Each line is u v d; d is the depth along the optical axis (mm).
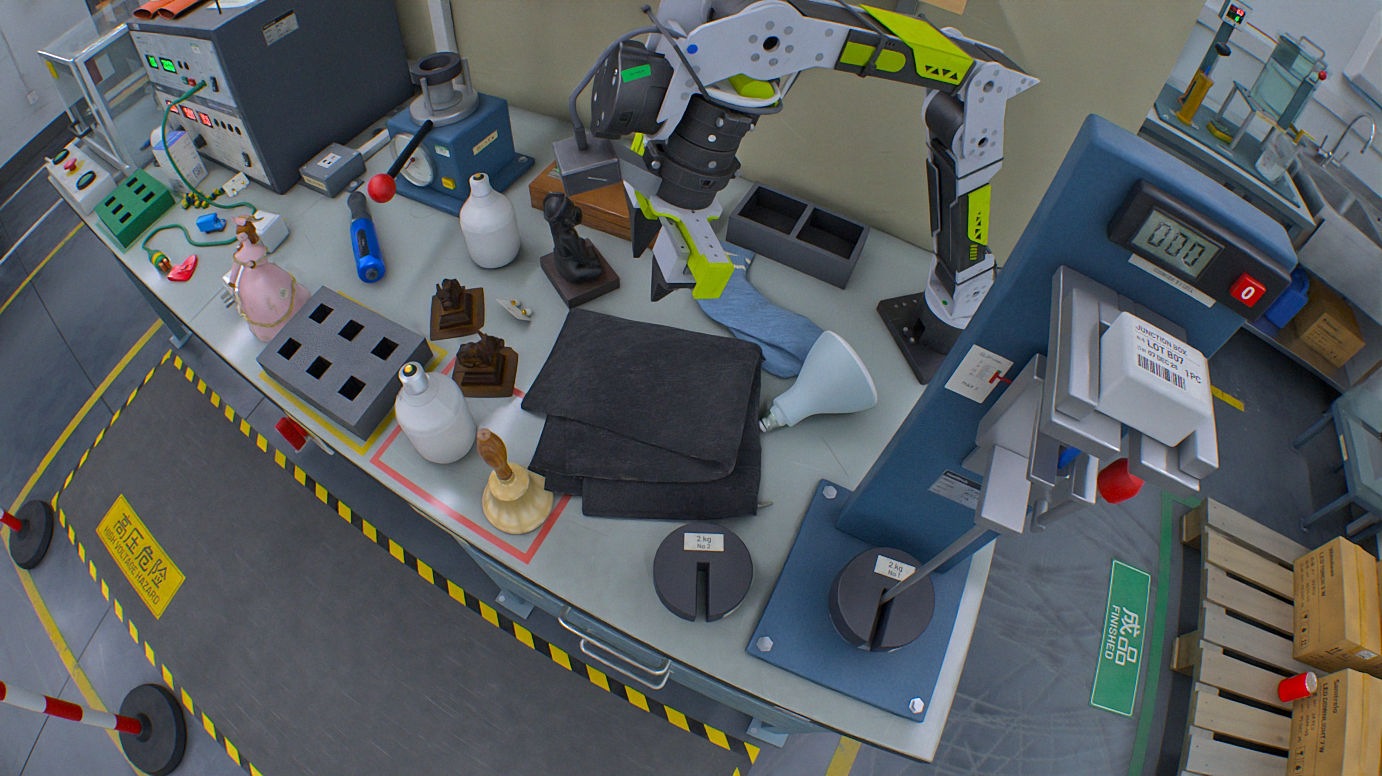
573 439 665
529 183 959
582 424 676
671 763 1112
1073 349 231
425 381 570
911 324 815
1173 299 262
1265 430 1775
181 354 1591
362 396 652
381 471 639
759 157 955
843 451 709
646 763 1108
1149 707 1179
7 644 867
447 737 1087
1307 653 1043
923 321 779
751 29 337
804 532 632
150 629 1065
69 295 1687
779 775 1112
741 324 790
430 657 1190
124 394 1467
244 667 1081
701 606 588
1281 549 1317
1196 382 206
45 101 2298
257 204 901
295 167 918
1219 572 1296
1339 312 1709
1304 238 1476
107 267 1797
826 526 638
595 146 411
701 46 337
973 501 482
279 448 1451
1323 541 1472
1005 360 355
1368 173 1482
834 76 787
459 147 828
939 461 464
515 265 845
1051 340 262
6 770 634
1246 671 1091
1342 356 1731
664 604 579
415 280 815
